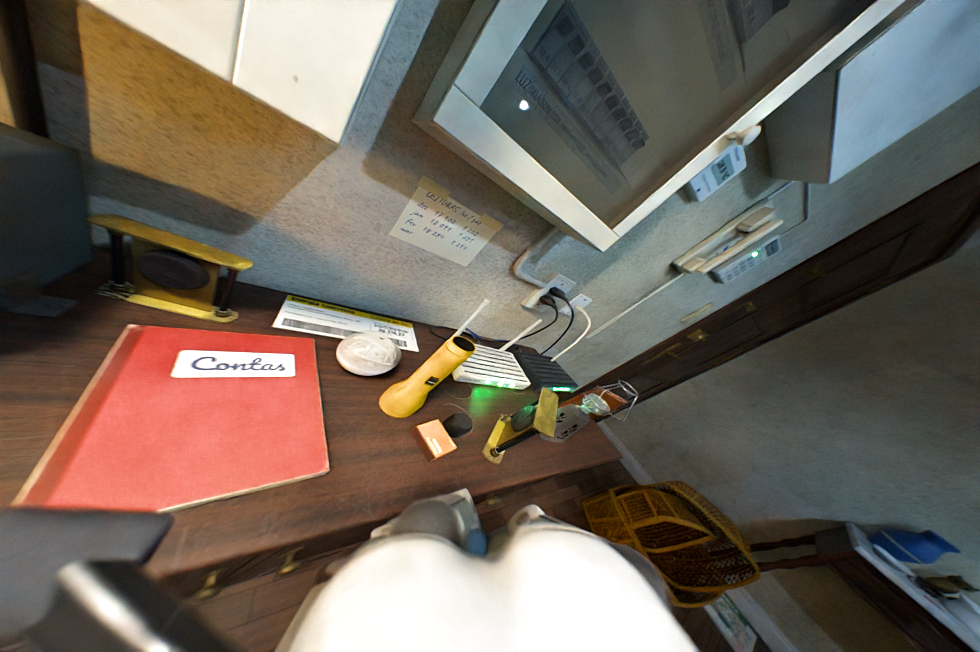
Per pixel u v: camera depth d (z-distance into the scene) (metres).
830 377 1.397
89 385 0.202
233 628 0.579
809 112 0.370
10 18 0.186
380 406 0.326
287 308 0.382
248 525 0.185
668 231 0.570
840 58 0.309
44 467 0.154
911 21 0.286
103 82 0.226
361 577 0.052
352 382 0.335
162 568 0.153
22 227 0.199
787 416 1.464
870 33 0.297
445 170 0.354
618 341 0.968
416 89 0.283
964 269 1.211
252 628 0.592
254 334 0.305
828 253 0.839
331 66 0.128
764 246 0.684
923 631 0.880
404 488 0.260
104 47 0.213
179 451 0.190
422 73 0.275
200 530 0.172
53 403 0.185
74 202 0.233
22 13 0.187
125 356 0.221
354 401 0.313
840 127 0.372
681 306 0.879
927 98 0.373
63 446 0.164
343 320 0.426
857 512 1.223
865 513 1.208
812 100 0.353
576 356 0.973
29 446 0.164
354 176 0.331
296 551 0.360
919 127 0.527
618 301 0.744
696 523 1.206
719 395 1.698
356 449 0.267
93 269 0.281
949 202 0.814
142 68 0.226
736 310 1.046
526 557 0.056
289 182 0.318
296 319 0.373
